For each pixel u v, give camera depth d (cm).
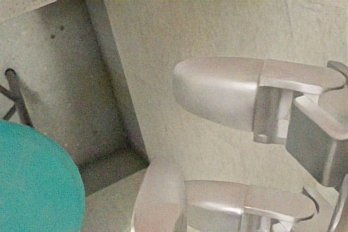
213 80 17.0
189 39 84.0
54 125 137.4
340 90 15.3
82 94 136.7
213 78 17.0
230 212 20.0
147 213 15.5
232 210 20.0
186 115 100.3
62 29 126.5
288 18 57.6
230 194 20.3
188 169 113.3
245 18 66.0
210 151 97.4
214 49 77.8
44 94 132.3
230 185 20.7
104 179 139.8
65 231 75.4
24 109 102.8
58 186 71.4
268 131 17.6
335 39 51.8
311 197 19.8
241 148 84.7
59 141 140.2
